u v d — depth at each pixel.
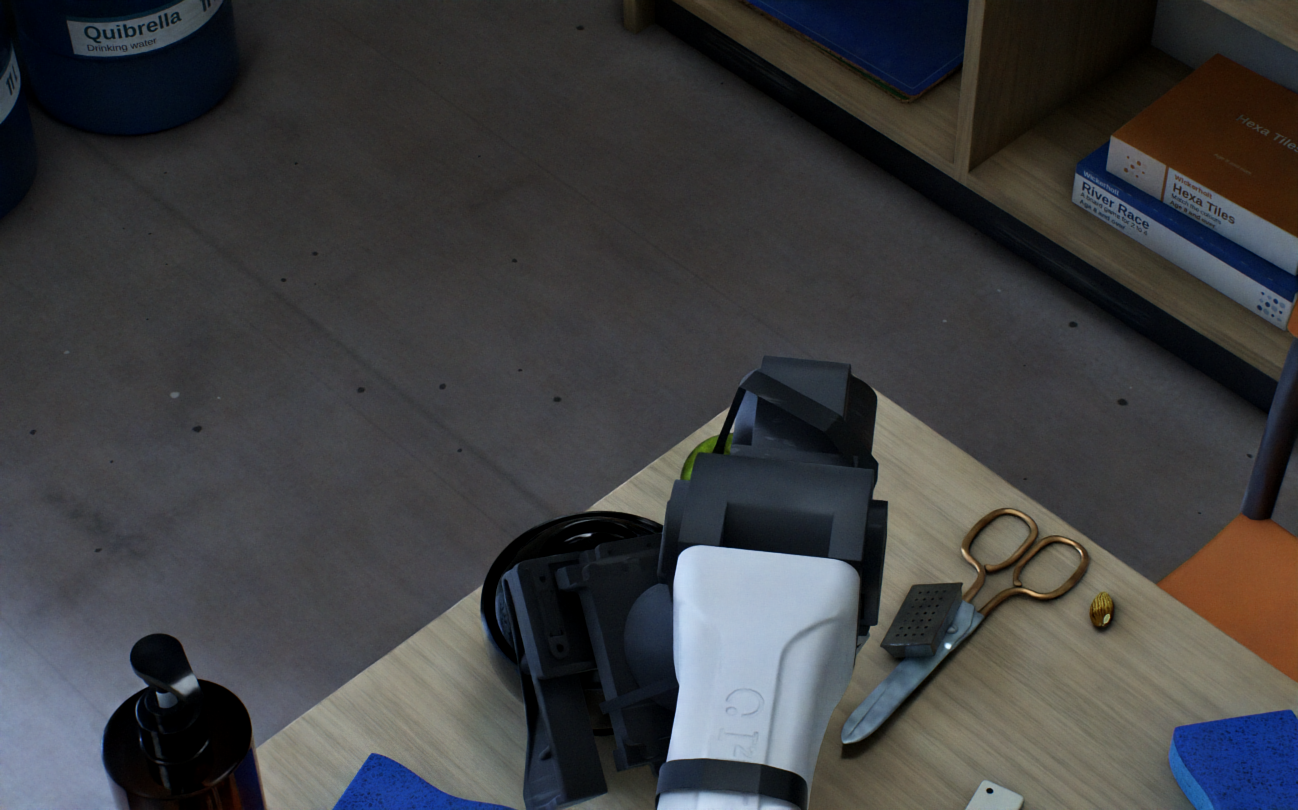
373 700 1.435
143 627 2.424
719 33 2.933
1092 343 2.658
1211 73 2.637
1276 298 2.508
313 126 2.901
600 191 2.823
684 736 0.888
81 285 2.733
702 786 0.867
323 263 2.752
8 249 2.771
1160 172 2.555
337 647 2.405
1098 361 2.640
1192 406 2.597
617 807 1.386
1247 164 2.544
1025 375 2.628
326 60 2.978
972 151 2.668
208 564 2.474
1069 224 2.630
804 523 0.960
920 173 2.795
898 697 1.421
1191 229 2.549
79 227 2.793
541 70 2.962
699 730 0.889
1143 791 1.389
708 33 2.949
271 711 2.357
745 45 2.855
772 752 0.882
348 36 3.007
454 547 2.484
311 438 2.582
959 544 1.506
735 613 0.925
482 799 1.390
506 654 1.367
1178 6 2.761
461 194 2.823
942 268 2.735
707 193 2.819
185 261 2.756
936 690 1.435
